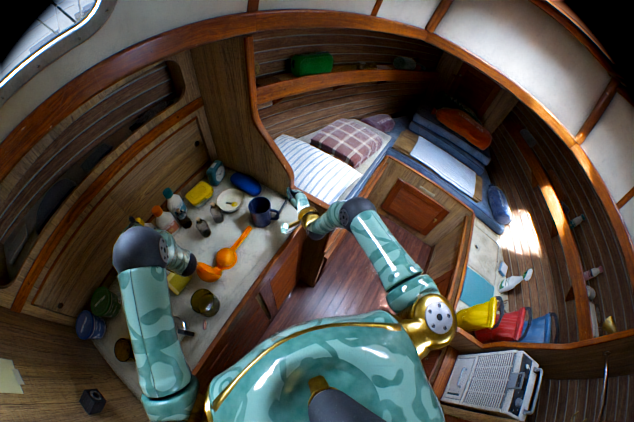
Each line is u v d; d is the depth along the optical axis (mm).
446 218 1510
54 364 314
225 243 759
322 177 900
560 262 783
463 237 1276
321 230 533
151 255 204
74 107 194
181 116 560
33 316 341
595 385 385
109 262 613
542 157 895
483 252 1242
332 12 354
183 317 652
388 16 423
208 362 616
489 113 1280
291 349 212
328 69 797
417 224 1737
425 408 185
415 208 1622
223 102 565
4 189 165
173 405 183
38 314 359
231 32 300
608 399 280
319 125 1244
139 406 507
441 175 1290
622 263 358
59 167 428
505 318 848
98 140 503
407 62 962
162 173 662
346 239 1803
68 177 449
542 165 821
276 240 781
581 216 587
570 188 694
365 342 215
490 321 810
